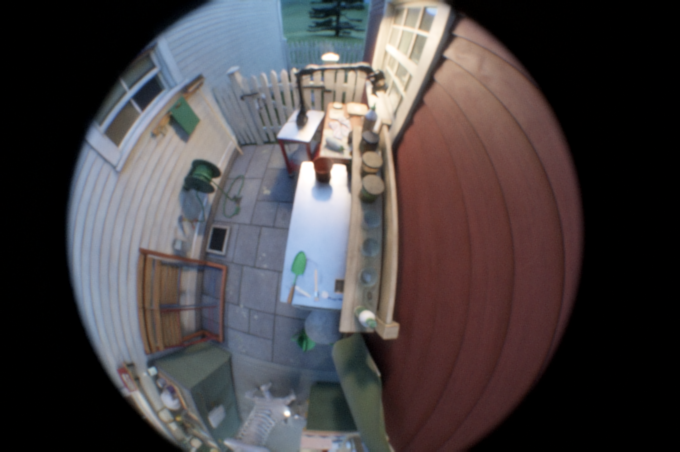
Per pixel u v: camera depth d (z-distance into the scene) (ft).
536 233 0.239
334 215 3.067
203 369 2.685
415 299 1.331
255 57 4.233
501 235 0.490
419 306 1.204
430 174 1.230
